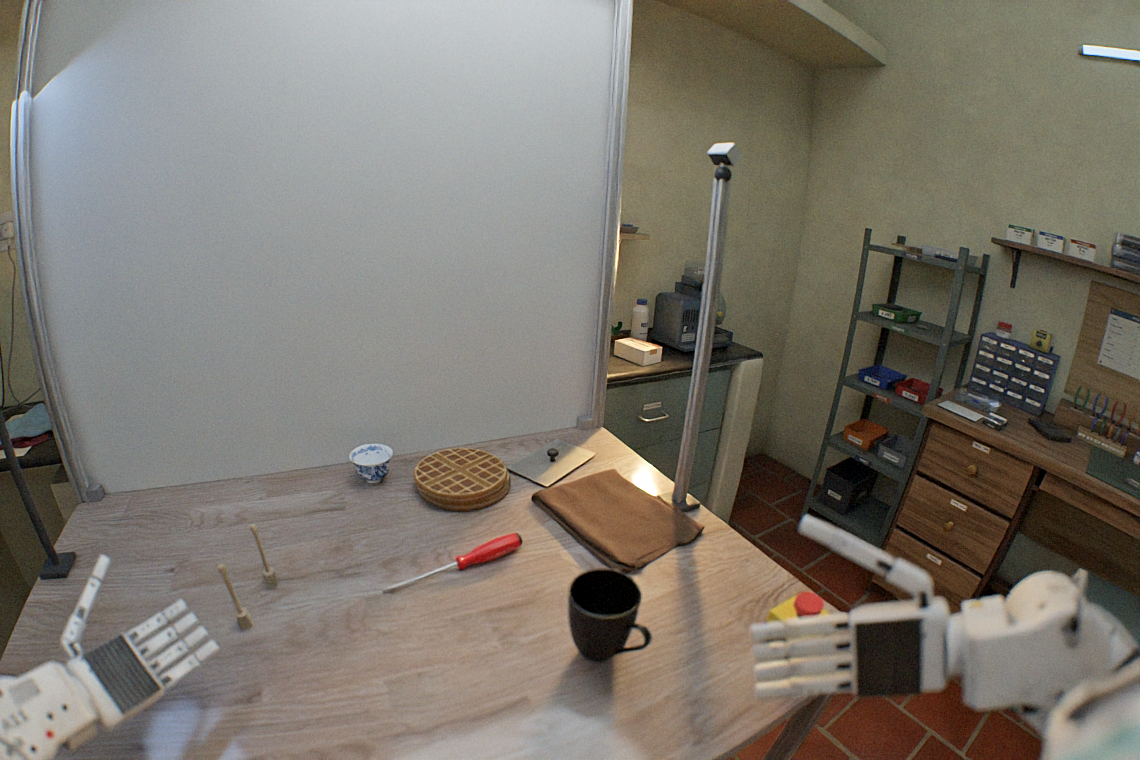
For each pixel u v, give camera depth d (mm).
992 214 1458
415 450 1039
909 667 300
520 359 1085
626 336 1858
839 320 2207
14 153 445
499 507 876
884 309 1723
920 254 1578
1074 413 1171
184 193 664
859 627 332
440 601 645
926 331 1586
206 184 679
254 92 662
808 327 2376
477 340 1023
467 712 478
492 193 932
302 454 921
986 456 1198
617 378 1451
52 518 1038
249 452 865
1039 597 245
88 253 601
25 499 460
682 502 899
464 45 799
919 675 294
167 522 697
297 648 524
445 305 967
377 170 817
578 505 877
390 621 597
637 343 1588
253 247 757
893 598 1549
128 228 629
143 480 765
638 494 922
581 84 929
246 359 812
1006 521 1138
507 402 1105
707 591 690
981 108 1377
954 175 1564
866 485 1987
